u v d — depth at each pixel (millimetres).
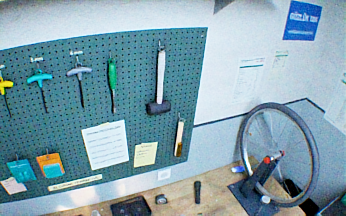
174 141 1329
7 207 1124
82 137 1064
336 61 1423
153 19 920
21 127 902
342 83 1410
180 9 940
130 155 1252
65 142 1039
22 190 1077
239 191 1528
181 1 921
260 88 1427
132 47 928
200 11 980
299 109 1793
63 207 1305
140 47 942
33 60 784
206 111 1337
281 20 1191
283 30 1239
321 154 1677
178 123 1219
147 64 998
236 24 1092
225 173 1674
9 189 1038
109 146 1158
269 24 1173
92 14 811
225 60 1189
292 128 1913
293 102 1691
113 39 877
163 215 1367
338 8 1291
